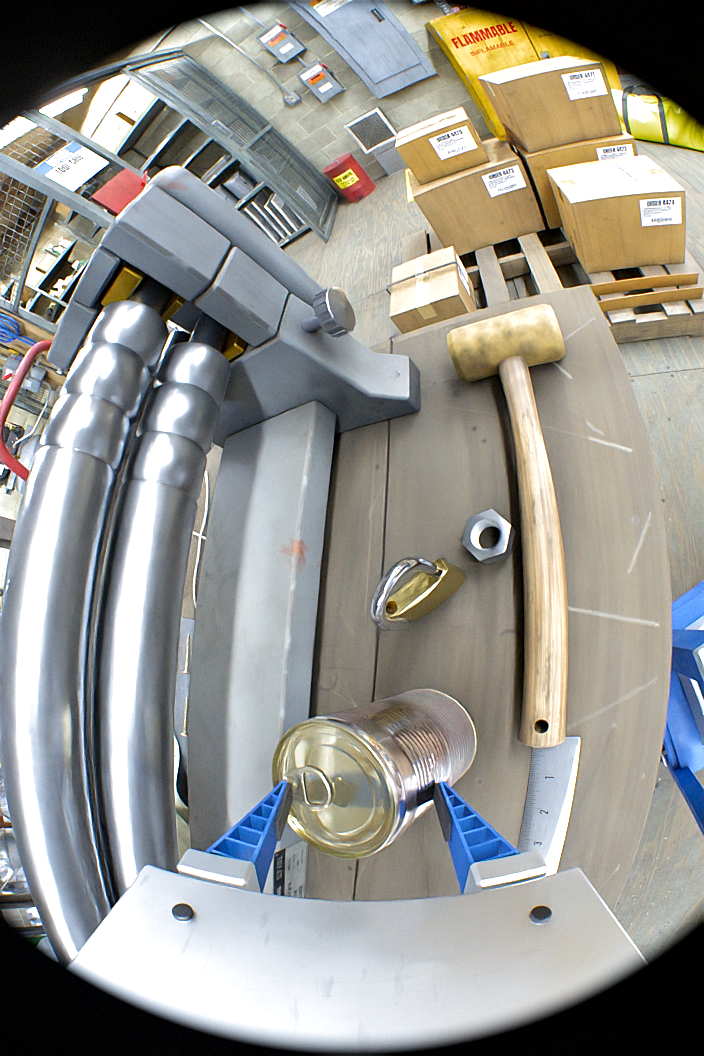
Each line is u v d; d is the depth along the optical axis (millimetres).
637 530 174
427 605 225
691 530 679
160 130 1510
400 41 860
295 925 52
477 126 1566
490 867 74
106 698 140
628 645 161
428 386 295
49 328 1431
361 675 260
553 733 157
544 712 163
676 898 324
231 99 1351
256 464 306
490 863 76
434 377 293
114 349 148
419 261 1071
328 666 280
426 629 241
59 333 185
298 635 241
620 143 512
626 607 168
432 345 304
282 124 1678
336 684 270
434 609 241
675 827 450
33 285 1895
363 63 1072
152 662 156
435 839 185
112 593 154
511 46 655
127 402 159
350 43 900
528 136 643
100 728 135
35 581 114
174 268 152
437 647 233
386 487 296
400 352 325
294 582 245
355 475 316
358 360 270
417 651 240
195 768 259
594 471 199
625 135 483
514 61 765
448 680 221
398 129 1717
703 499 668
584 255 808
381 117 1561
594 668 170
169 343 252
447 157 833
